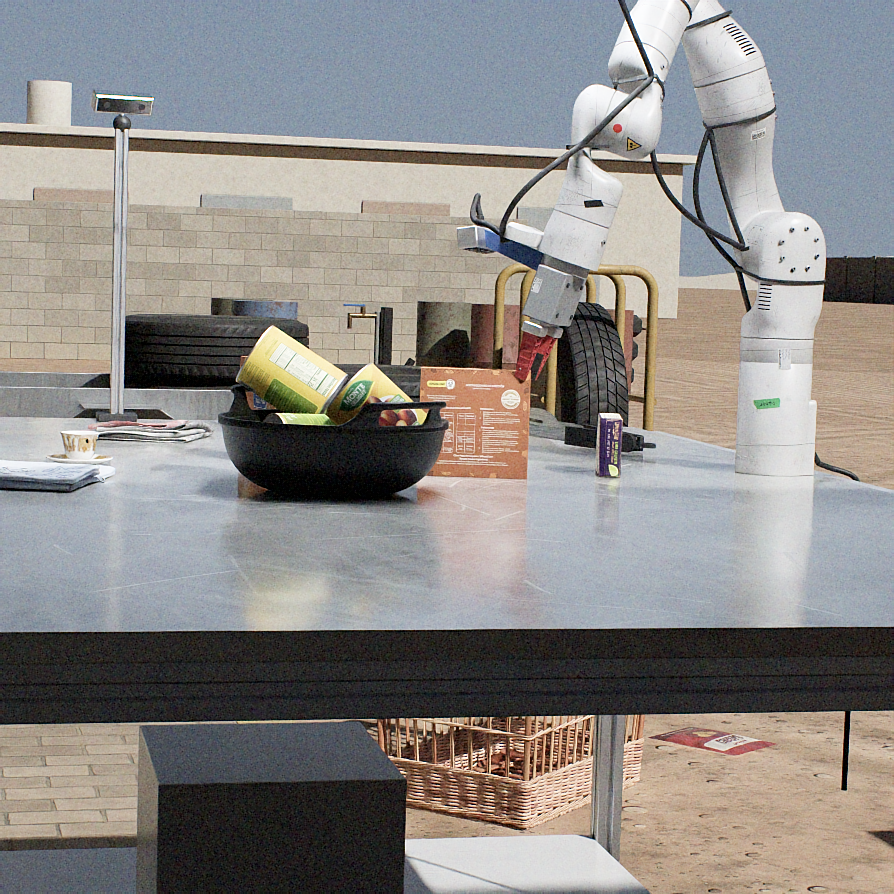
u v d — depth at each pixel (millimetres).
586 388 9106
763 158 2606
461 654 1396
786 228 2569
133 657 1348
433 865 3222
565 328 9256
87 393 7590
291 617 1421
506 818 4327
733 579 1672
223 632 1360
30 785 4562
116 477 2324
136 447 2718
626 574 1681
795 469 2604
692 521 2072
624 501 2240
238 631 1363
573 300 2456
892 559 1828
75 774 4673
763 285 2576
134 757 4853
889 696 1477
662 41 2429
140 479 2311
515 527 1975
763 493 2374
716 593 1593
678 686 1452
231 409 2289
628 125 2380
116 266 3148
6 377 8554
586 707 1429
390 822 2469
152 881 2471
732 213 2588
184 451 2681
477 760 4825
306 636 1372
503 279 9908
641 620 1455
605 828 3396
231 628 1370
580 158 2393
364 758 2568
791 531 2013
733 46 2544
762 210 2638
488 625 1414
